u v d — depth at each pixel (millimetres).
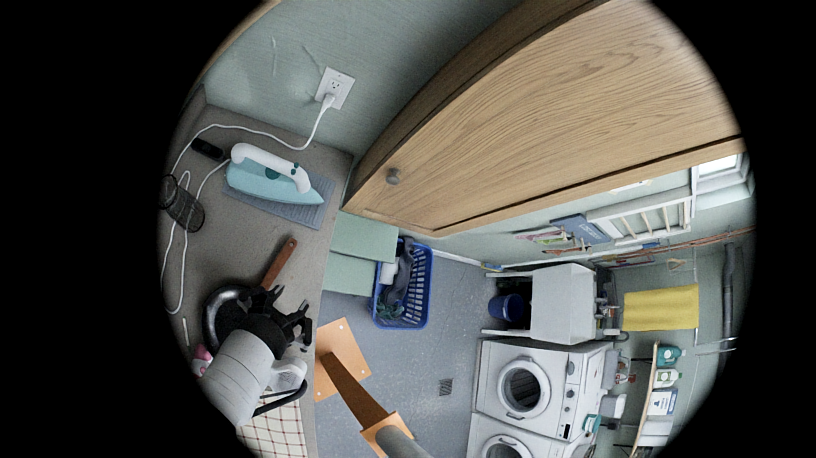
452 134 371
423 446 1450
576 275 1920
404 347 1590
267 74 355
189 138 334
